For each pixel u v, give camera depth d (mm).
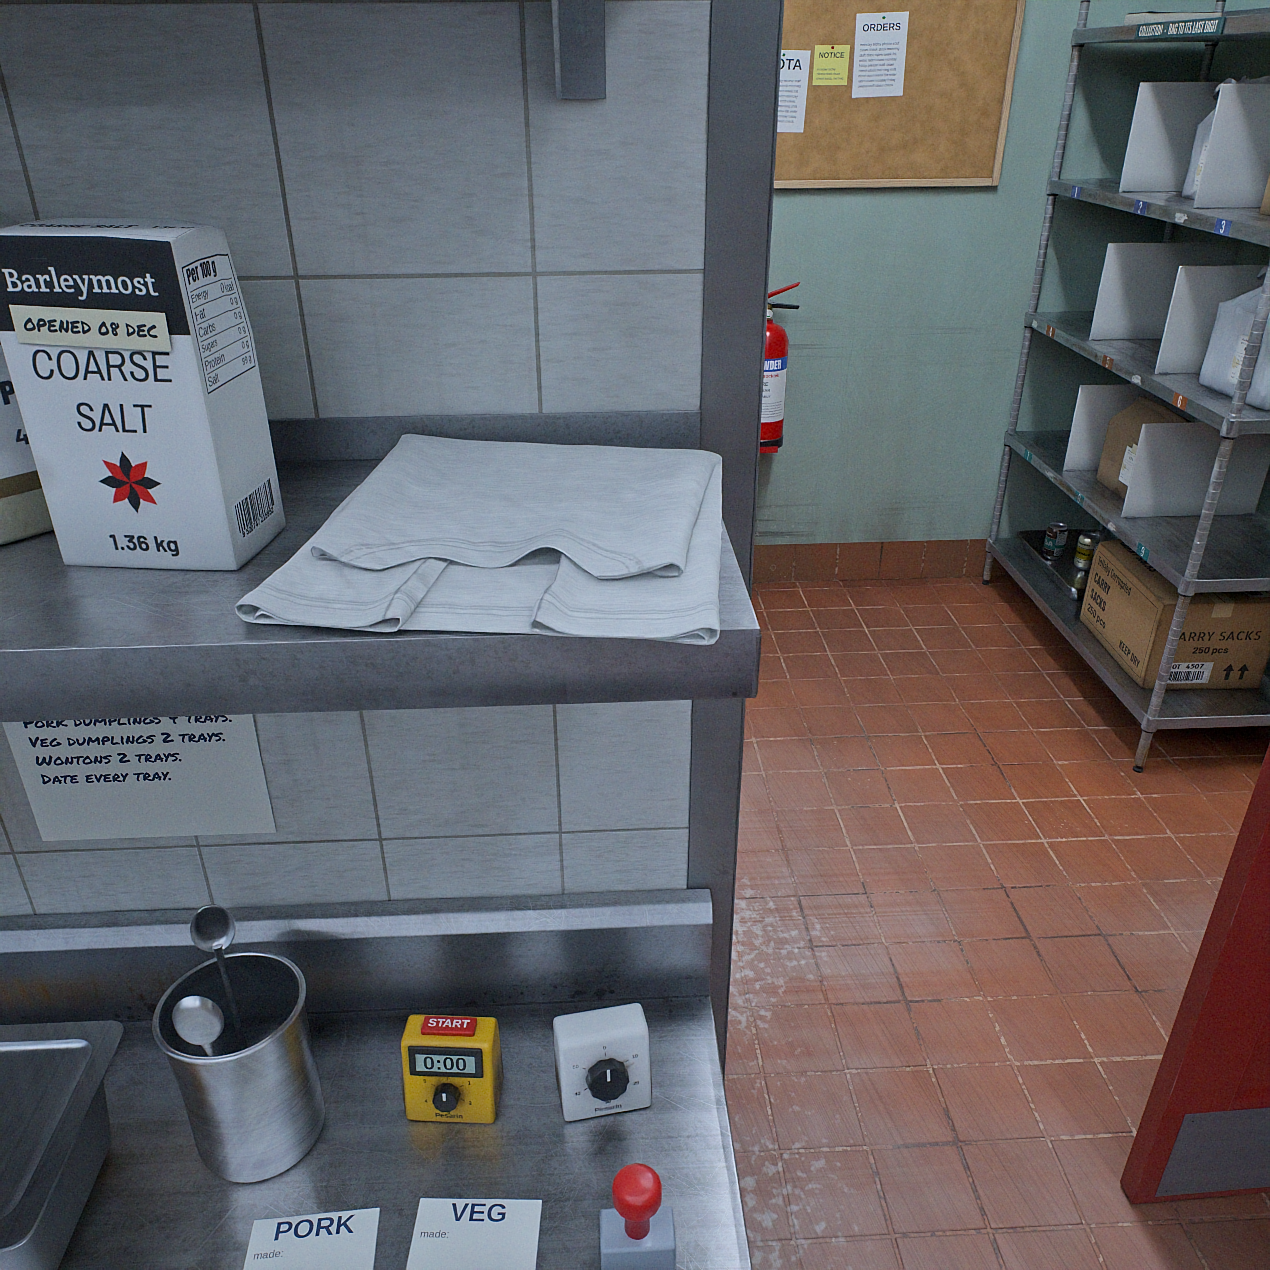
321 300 679
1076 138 3149
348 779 858
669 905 909
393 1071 878
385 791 865
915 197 3205
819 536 3725
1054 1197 1726
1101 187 2925
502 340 697
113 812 855
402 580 530
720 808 887
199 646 492
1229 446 2342
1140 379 2674
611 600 519
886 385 3478
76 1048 781
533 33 614
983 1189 1739
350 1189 785
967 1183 1749
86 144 630
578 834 896
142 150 633
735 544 772
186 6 599
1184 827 2564
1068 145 3157
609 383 714
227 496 546
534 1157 808
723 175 653
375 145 638
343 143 637
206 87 619
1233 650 2748
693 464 656
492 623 503
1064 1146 1808
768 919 2297
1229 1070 1565
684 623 494
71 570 566
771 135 644
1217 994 1482
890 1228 1684
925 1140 1821
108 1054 771
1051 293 3362
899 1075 1939
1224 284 2561
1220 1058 1550
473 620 506
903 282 3323
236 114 626
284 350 693
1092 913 2307
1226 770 2770
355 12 605
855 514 3692
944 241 3270
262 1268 731
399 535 582
